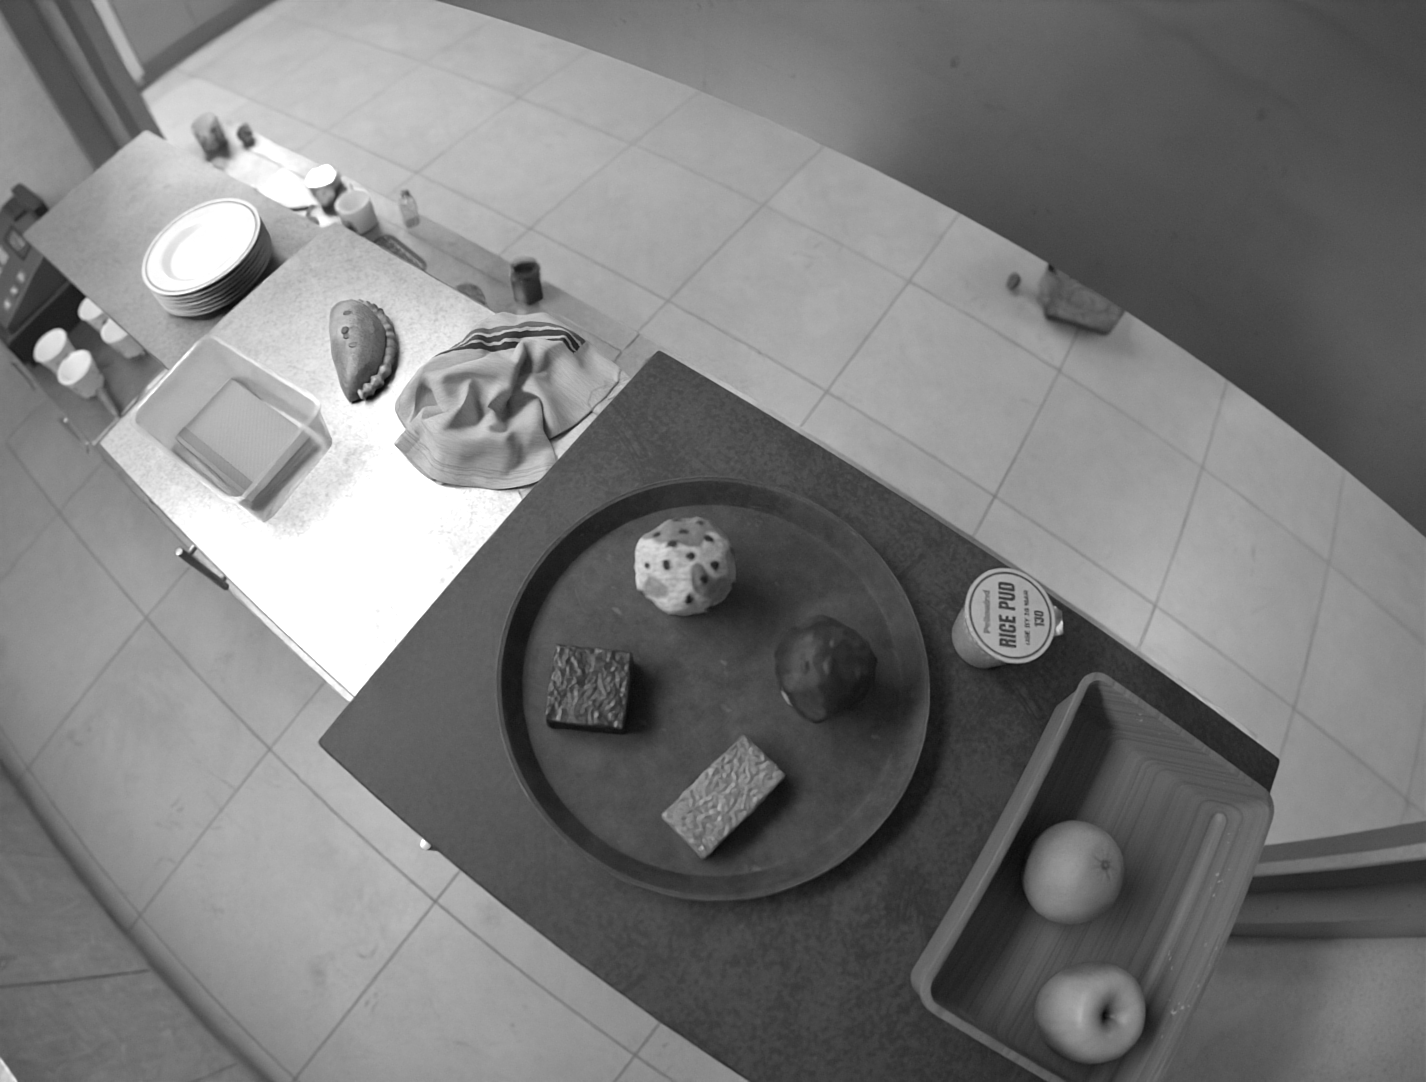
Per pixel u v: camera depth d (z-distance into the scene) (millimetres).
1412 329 301
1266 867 977
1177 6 263
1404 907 648
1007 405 2513
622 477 651
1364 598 2233
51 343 1420
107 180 1092
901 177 492
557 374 799
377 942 1820
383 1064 1689
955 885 519
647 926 509
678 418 675
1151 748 538
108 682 2076
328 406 797
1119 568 2272
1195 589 2245
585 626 594
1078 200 409
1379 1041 565
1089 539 2312
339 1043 1704
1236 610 2215
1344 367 357
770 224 2833
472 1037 1730
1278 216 319
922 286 2723
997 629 537
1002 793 546
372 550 730
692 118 3108
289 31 3530
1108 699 532
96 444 1382
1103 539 2313
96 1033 1217
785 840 531
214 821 1927
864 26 396
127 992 1441
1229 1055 787
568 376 796
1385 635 2173
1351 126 245
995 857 472
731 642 590
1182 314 426
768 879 510
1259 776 545
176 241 941
